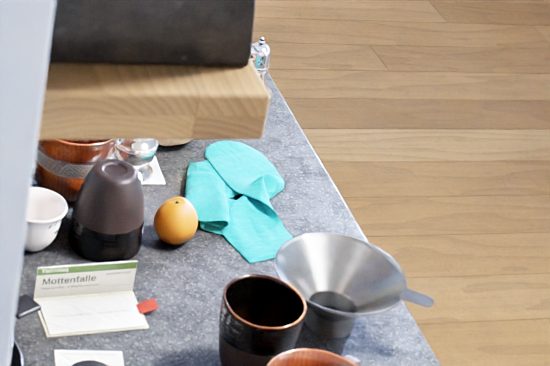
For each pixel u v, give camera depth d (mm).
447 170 3688
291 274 1511
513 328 3119
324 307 1546
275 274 1585
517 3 4763
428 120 3916
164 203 1596
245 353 1365
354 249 1553
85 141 1681
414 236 3383
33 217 1573
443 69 4219
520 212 3562
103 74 779
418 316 3100
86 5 768
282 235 1652
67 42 775
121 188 1528
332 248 1553
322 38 4269
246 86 794
